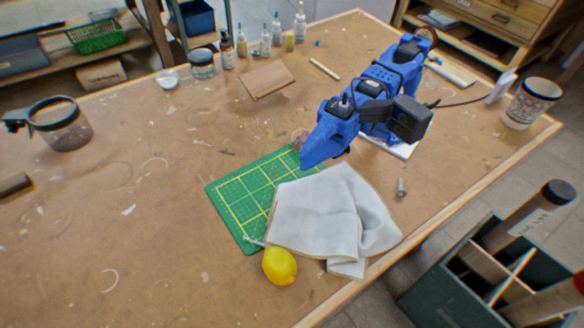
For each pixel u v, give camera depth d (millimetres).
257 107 773
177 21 1883
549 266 914
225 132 714
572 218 1464
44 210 571
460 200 611
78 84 2008
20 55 1641
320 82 847
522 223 831
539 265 939
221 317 464
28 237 537
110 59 1992
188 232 551
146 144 683
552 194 732
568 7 1771
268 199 597
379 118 367
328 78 860
